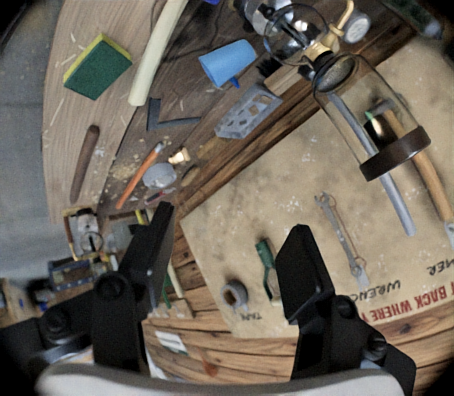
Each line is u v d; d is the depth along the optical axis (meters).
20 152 1.068
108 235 1.203
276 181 0.623
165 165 0.662
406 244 0.388
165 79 0.362
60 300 3.722
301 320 0.071
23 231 1.968
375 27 0.364
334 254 0.521
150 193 0.845
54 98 0.258
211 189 0.839
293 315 0.075
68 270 3.963
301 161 0.562
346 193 0.487
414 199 0.371
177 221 1.032
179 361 1.358
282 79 0.404
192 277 1.011
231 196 0.750
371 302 0.449
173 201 1.035
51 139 0.328
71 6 0.149
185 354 1.242
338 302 0.063
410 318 0.379
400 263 0.398
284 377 0.682
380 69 0.377
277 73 0.401
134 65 0.297
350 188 0.479
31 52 0.596
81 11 0.164
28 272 3.496
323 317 0.061
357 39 0.388
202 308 0.994
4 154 0.966
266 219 0.661
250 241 0.714
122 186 0.672
